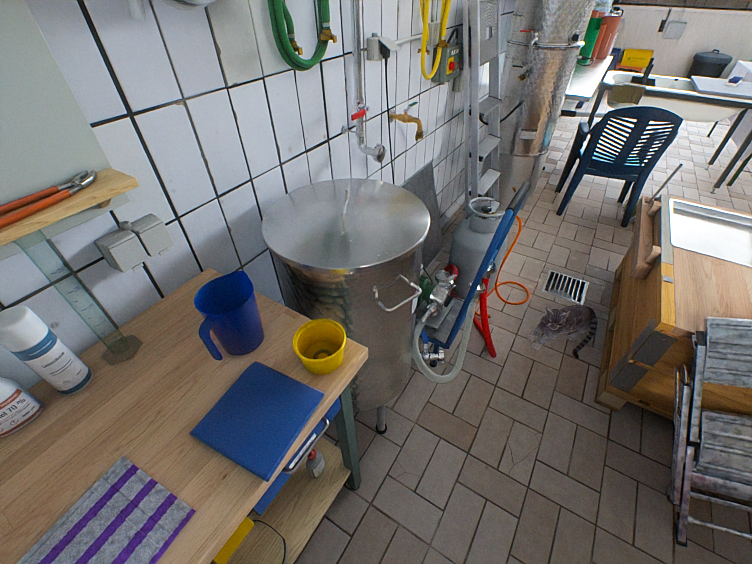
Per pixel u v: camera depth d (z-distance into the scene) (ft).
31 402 2.084
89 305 2.163
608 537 3.960
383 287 2.934
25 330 1.896
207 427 2.047
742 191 10.194
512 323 6.435
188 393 2.256
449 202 9.148
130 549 1.620
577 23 6.628
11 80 1.689
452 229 8.790
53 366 2.083
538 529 4.038
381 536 4.015
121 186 2.027
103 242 2.334
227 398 2.187
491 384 5.496
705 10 16.025
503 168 8.765
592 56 11.806
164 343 2.566
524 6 6.772
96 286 2.476
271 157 3.455
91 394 2.253
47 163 1.928
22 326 1.878
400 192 3.492
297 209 3.225
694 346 3.718
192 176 2.813
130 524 1.697
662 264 4.730
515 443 4.795
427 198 7.157
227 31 2.628
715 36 16.343
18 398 2.007
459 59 5.895
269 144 3.375
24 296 2.129
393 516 4.165
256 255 3.765
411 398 5.331
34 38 1.704
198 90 2.605
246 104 3.001
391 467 4.592
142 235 2.456
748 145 9.074
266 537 3.429
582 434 4.870
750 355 3.467
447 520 4.125
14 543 1.642
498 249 4.970
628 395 4.814
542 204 9.682
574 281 7.381
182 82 2.486
